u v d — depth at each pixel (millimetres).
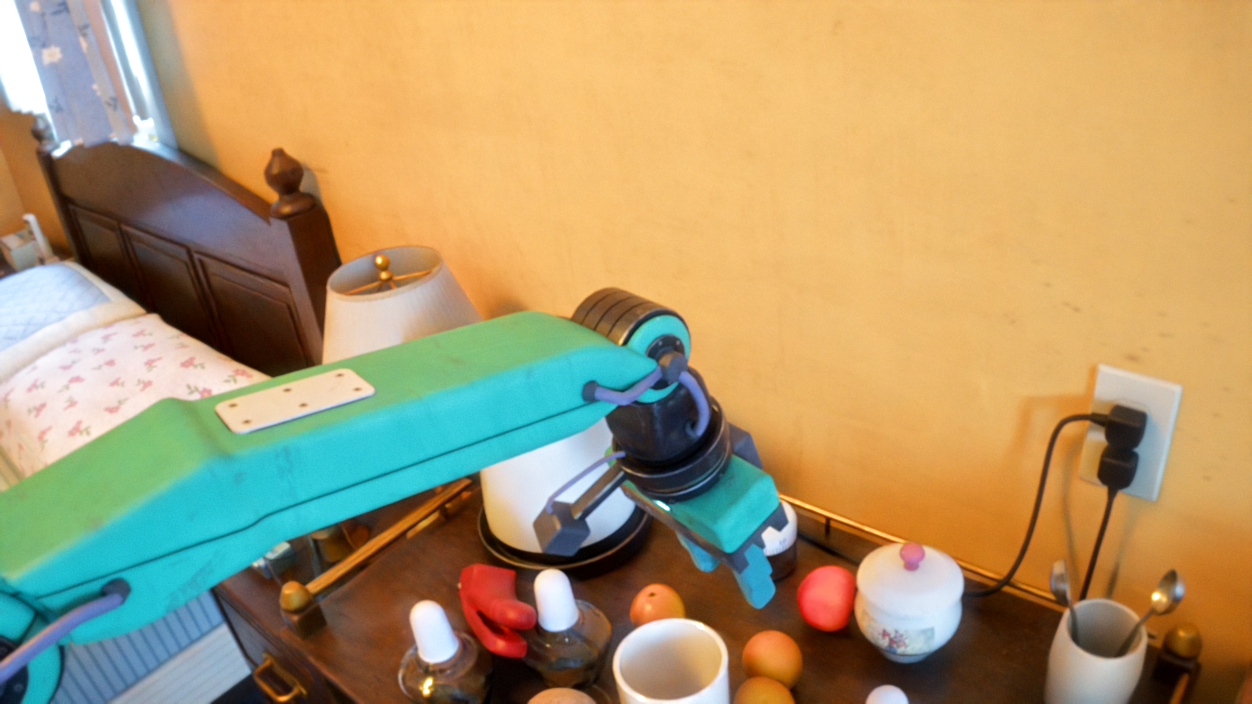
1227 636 697
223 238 1569
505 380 403
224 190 1480
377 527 1244
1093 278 652
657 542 912
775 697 667
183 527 318
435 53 1040
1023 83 621
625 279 1005
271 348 1657
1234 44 510
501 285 1165
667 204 912
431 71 1060
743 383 958
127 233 1994
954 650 737
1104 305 655
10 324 1802
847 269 804
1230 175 549
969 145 673
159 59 1573
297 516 353
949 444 815
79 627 300
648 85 856
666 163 887
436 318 1001
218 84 1450
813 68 732
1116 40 561
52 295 1897
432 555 935
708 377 990
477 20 967
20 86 2057
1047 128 624
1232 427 623
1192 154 561
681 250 929
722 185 854
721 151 836
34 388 1508
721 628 800
